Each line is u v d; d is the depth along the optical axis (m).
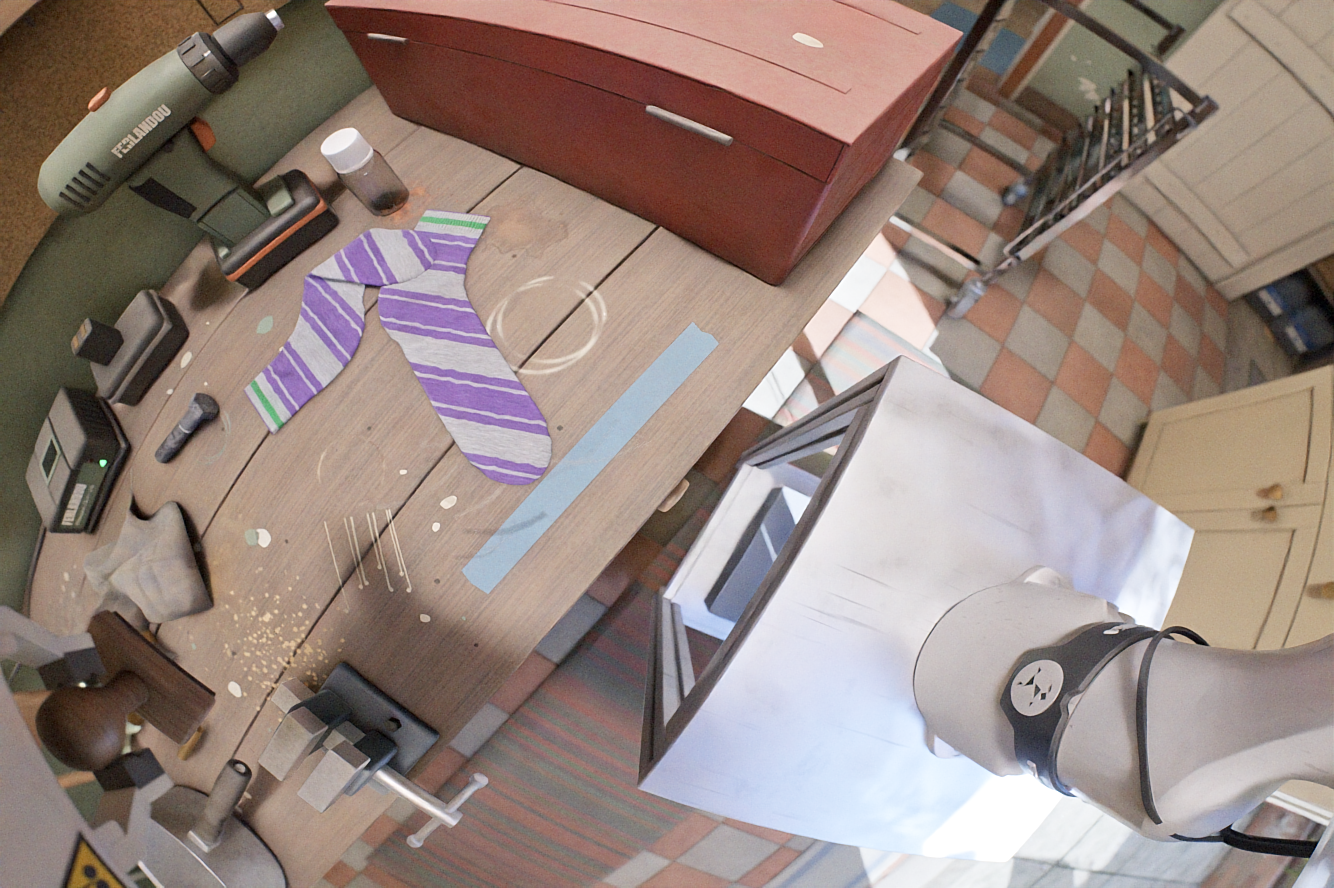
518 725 0.982
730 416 0.315
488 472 0.305
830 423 0.470
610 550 0.299
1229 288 1.188
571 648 1.028
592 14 0.195
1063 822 0.877
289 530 0.299
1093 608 0.227
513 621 0.289
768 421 1.131
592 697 1.000
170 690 0.091
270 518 0.300
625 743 0.976
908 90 0.191
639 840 0.917
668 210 0.312
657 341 0.324
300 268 0.339
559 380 0.319
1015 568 0.314
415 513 0.302
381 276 0.331
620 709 0.994
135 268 0.301
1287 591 0.394
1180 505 0.791
